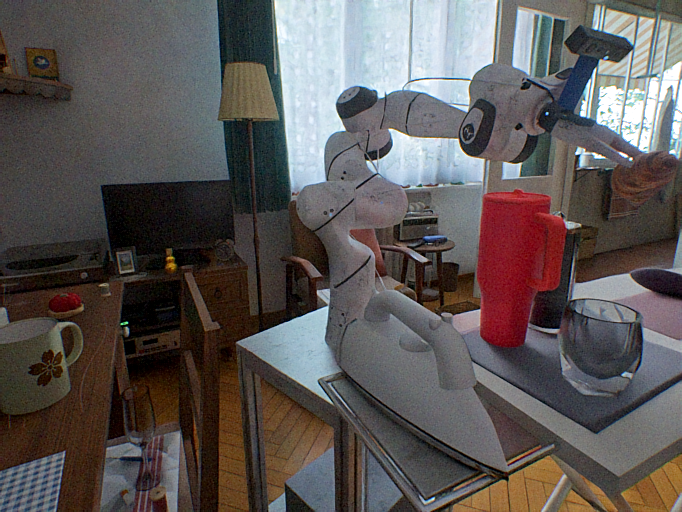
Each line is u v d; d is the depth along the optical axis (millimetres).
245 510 1288
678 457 1487
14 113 1885
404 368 442
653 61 4071
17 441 564
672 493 1334
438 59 2906
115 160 2110
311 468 1135
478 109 770
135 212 1967
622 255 4207
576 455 394
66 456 535
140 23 2031
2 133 1881
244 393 1000
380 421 449
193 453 1074
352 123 1059
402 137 2700
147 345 1992
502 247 546
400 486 361
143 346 1984
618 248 4473
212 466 688
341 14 2350
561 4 2801
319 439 1598
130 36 2024
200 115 2249
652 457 383
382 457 393
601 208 4165
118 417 1050
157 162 2202
